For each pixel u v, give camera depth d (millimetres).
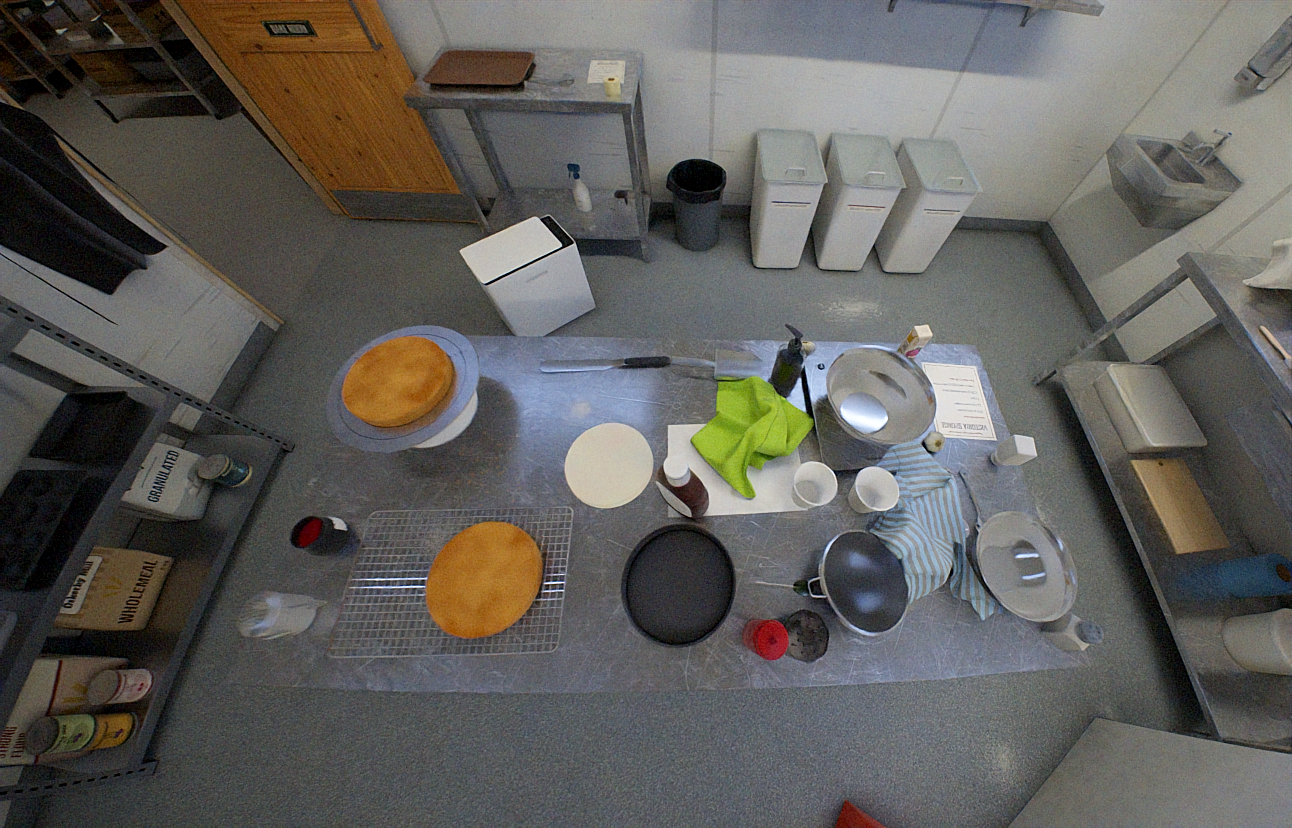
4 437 1103
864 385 981
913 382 920
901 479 899
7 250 1103
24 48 3013
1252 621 1338
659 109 2080
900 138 2228
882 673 732
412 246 2390
